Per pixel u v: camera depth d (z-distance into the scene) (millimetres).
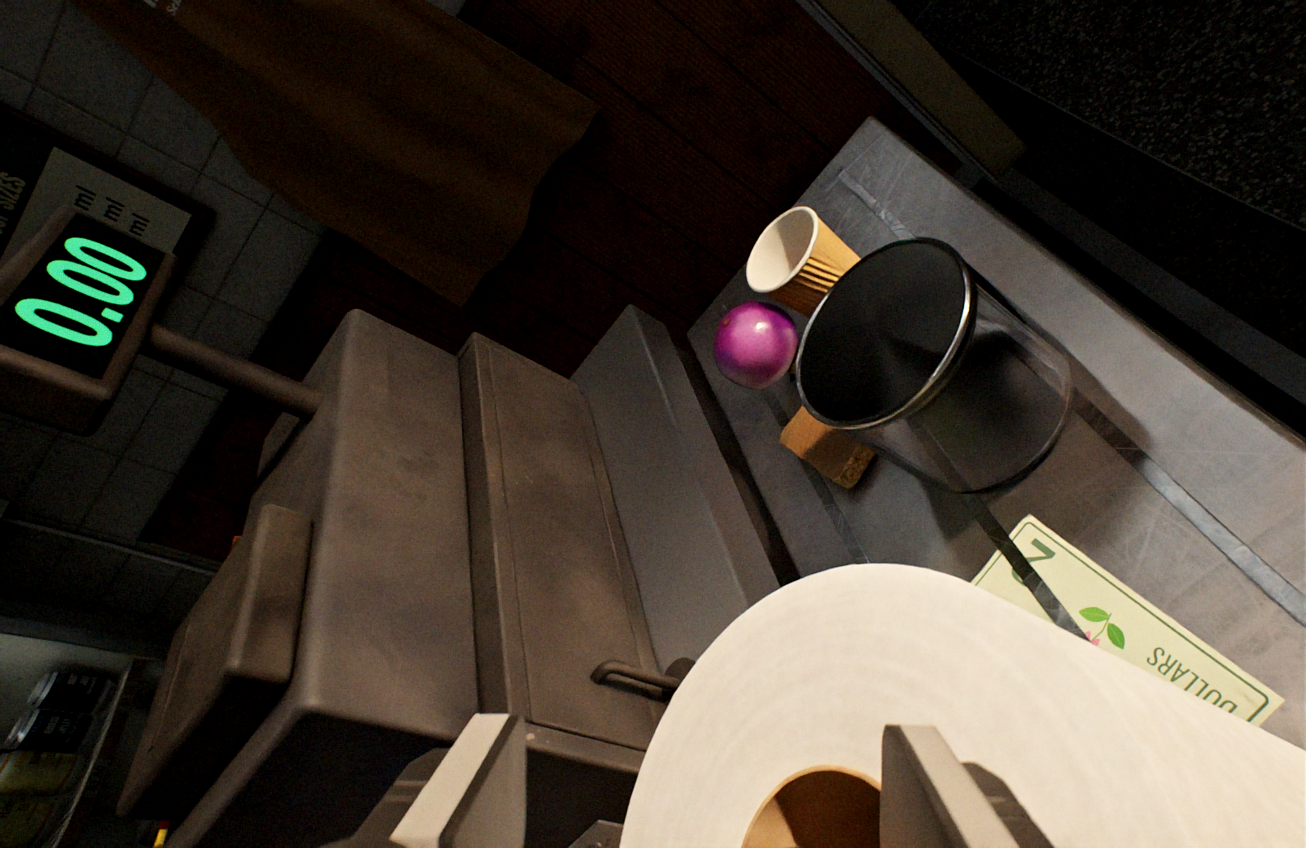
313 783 382
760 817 171
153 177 1374
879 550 478
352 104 1328
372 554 437
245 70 1242
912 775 109
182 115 1332
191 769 385
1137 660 353
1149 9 1617
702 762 189
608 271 1641
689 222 1619
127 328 479
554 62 1397
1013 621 146
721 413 692
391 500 477
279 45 1262
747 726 183
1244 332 1232
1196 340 1283
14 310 440
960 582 156
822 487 531
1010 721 139
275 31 1246
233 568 422
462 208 1438
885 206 598
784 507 553
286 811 390
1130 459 388
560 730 405
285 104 1281
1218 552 347
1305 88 1332
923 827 104
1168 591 355
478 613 454
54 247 492
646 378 636
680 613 494
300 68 1288
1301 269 1218
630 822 199
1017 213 1655
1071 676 135
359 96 1327
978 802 101
